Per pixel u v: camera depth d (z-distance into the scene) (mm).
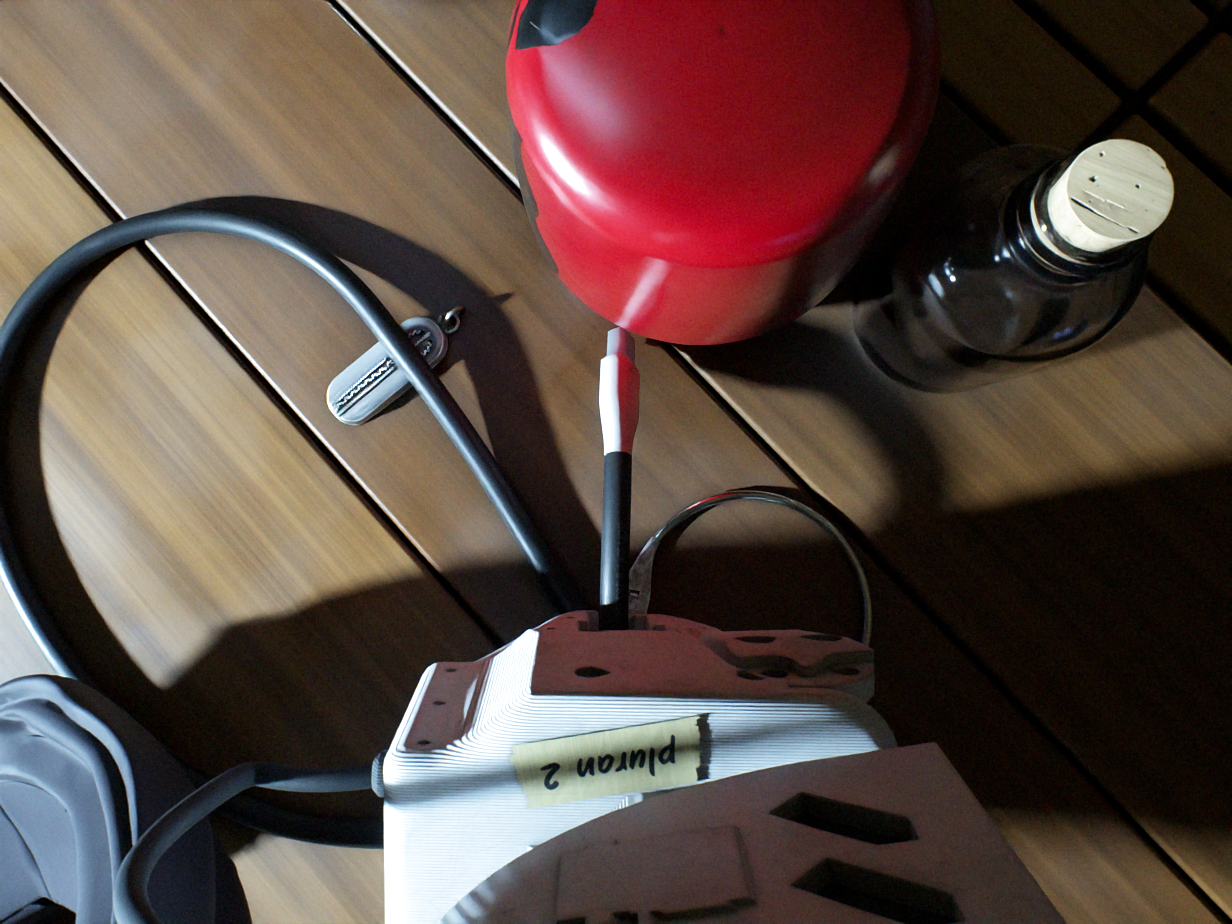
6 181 275
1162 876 235
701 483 253
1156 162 155
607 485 228
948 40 572
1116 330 251
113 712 209
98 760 194
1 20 282
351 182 269
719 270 178
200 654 256
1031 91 565
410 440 259
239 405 263
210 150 273
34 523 263
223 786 151
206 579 258
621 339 249
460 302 263
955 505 249
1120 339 251
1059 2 571
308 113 273
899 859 105
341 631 254
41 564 261
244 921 198
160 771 193
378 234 267
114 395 266
